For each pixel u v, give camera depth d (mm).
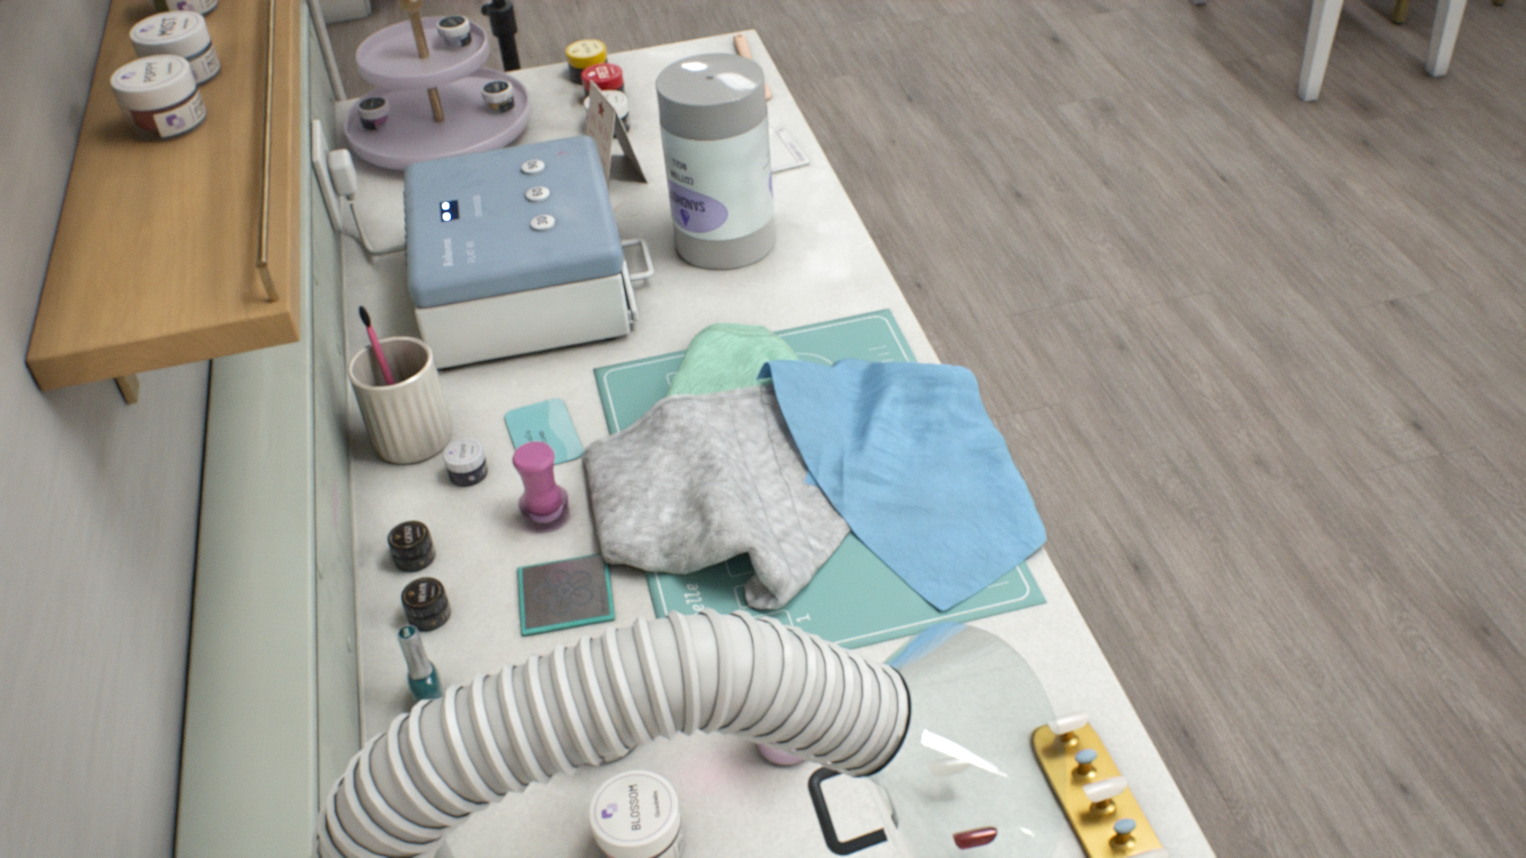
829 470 1137
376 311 1376
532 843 921
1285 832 1738
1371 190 2766
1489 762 1793
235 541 970
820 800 702
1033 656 1008
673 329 1323
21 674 644
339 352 1287
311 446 1045
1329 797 1770
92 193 850
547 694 582
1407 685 1889
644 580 1088
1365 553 2067
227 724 853
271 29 947
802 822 920
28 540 685
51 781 652
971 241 2726
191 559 961
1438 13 3002
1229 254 2639
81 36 965
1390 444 2234
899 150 2994
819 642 628
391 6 3699
